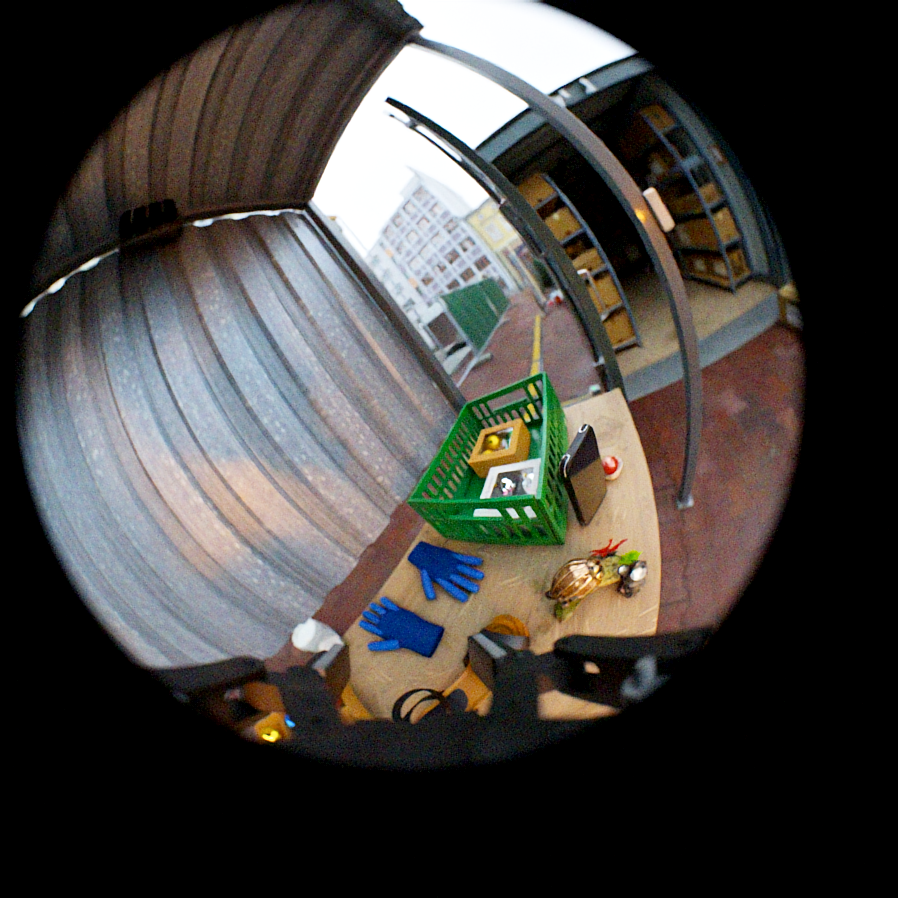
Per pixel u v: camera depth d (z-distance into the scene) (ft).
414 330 2.727
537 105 0.639
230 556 0.822
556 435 1.274
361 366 2.177
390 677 0.470
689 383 0.992
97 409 0.441
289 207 2.202
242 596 0.729
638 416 3.195
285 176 1.844
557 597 0.494
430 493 1.567
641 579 0.291
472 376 15.168
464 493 1.804
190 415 1.015
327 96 1.004
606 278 4.432
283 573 1.008
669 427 2.288
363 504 1.638
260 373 1.489
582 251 5.317
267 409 1.439
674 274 0.783
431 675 0.439
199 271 1.272
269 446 1.387
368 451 1.876
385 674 0.496
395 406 2.269
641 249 7.938
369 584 4.071
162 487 0.698
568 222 4.264
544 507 0.775
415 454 2.215
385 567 4.467
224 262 1.513
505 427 1.941
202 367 1.200
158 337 0.933
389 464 1.958
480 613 0.739
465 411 2.301
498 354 15.477
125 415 0.626
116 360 0.622
